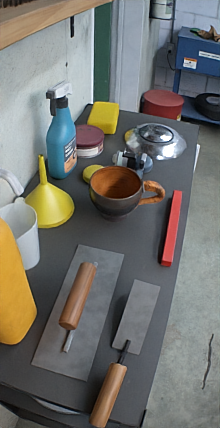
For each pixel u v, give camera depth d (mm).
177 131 1036
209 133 2746
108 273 637
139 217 751
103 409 422
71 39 856
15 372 485
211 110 2518
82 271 549
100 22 1793
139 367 502
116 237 707
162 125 1006
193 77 2803
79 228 722
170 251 660
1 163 683
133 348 523
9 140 691
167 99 2260
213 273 1696
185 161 915
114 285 617
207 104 2550
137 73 2038
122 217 729
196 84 2843
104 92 2163
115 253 672
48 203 710
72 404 452
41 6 218
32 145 813
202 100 2601
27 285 488
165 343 1411
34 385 472
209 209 2050
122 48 1937
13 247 414
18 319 483
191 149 962
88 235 708
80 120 1065
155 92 2344
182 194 812
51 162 801
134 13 1735
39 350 516
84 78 1060
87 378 486
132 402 457
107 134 1003
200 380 1271
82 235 708
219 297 1587
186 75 2811
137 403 456
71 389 471
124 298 600
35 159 853
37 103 775
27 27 201
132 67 2017
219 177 2295
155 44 2506
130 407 451
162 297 602
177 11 2383
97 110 1016
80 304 509
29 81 701
